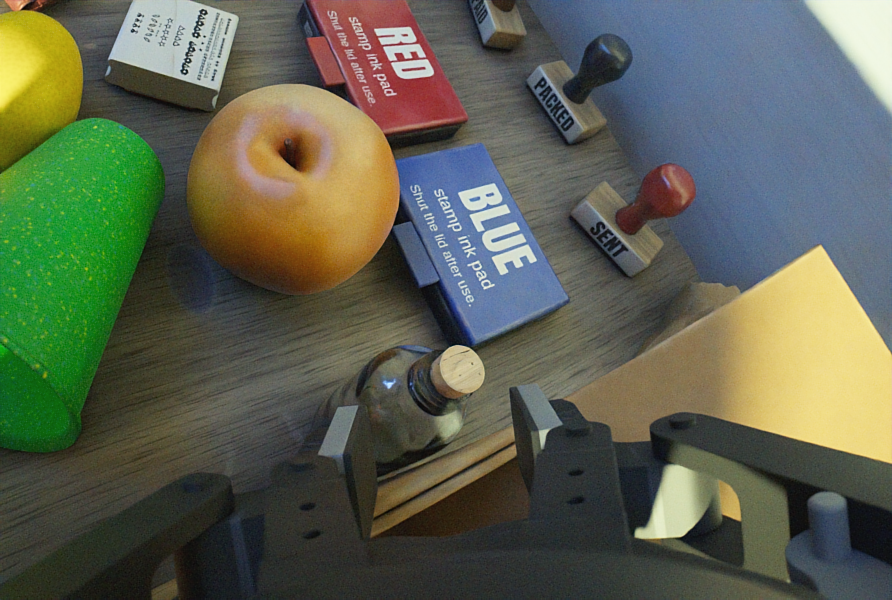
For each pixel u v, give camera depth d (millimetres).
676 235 469
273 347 268
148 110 303
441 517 220
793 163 399
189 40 311
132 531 86
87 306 186
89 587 73
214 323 261
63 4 311
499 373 315
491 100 433
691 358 190
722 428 108
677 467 107
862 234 369
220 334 259
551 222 395
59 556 79
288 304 283
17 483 190
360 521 117
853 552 75
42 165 206
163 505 95
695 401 184
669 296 405
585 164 441
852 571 71
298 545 72
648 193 363
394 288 316
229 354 256
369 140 259
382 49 381
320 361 275
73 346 176
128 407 223
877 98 357
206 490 101
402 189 328
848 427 179
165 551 86
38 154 213
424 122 363
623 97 492
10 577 176
